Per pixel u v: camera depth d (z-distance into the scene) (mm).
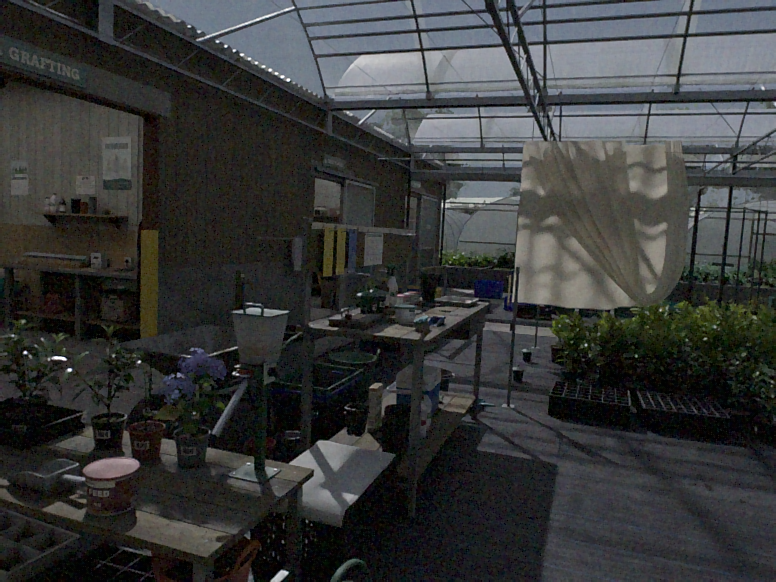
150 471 1959
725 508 2896
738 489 3137
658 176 5767
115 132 6465
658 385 4947
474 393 4133
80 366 5076
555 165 6040
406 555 2339
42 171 6874
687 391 4710
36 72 3939
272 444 3208
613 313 11051
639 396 4402
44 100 6784
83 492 1780
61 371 4876
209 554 1482
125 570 2055
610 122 11182
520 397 4793
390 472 2582
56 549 2141
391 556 2326
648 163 5809
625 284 5776
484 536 2519
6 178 7083
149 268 5219
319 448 2648
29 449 2086
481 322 3820
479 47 6830
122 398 4223
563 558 2370
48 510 1657
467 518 2674
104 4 4293
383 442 2813
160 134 5146
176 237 5456
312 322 2849
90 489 1638
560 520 2690
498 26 3666
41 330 6598
